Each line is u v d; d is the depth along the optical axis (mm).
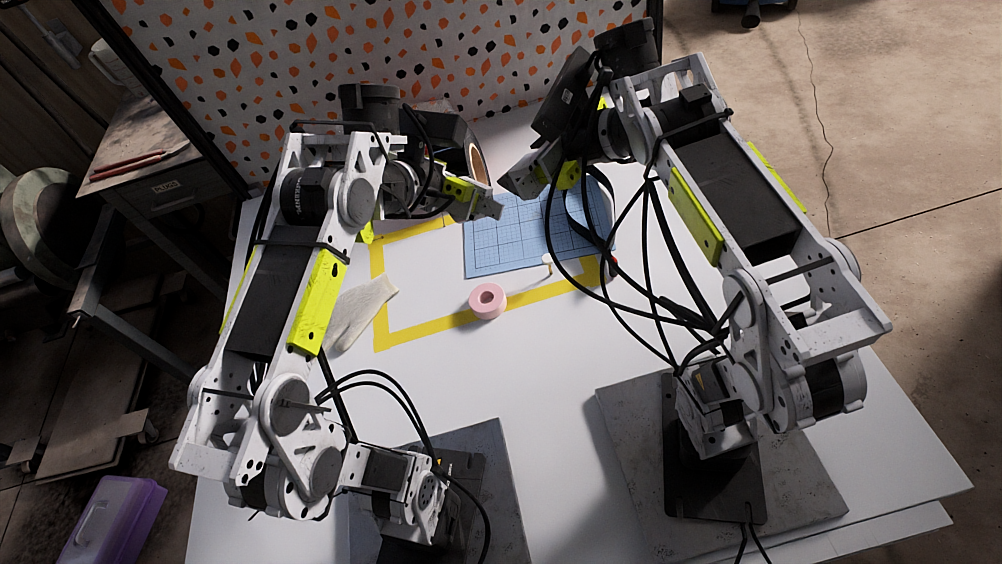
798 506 676
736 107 2388
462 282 1038
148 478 1879
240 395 384
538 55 1238
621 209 1064
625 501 739
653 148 465
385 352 977
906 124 2118
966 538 1287
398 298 1048
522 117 1313
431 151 551
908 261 1761
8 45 1627
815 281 395
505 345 931
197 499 878
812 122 2234
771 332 367
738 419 608
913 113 2146
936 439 702
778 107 2331
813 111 2271
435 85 1243
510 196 1149
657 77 491
